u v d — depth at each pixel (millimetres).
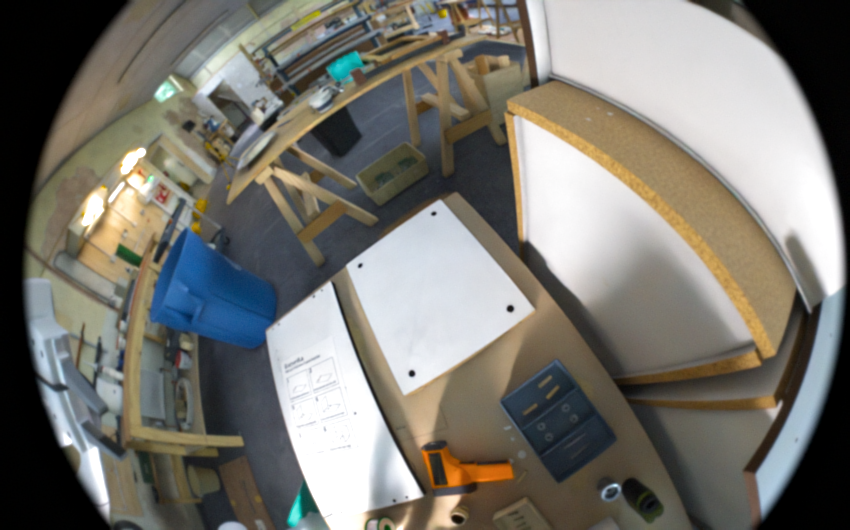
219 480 1050
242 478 1014
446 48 814
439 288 521
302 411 514
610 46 147
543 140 263
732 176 108
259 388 1283
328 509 381
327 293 640
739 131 75
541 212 395
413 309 519
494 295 476
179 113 3487
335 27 3688
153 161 4978
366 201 1630
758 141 58
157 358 1710
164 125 2867
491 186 1342
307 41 5607
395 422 461
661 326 228
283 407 536
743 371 114
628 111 190
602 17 122
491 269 501
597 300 374
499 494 337
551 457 339
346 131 1928
